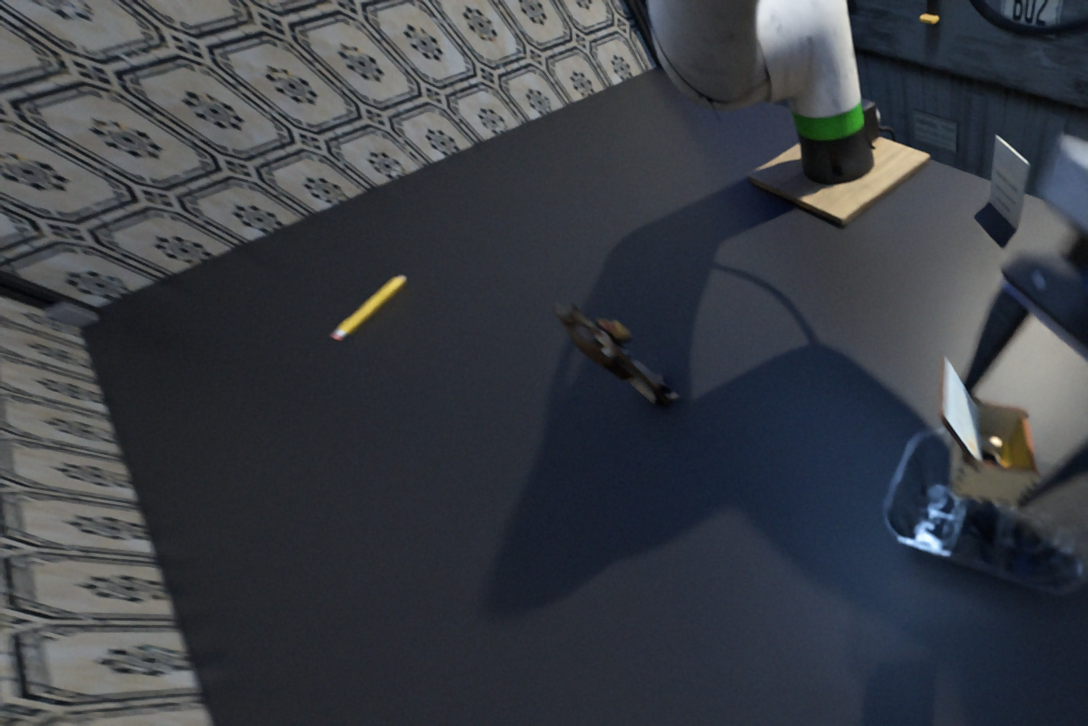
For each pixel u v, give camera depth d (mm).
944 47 1024
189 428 505
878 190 679
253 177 670
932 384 497
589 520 427
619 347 417
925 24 1010
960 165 1270
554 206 715
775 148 785
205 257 674
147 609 385
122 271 628
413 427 493
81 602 358
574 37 866
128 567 402
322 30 650
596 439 476
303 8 629
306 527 435
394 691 356
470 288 616
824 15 517
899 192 698
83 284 610
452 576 403
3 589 333
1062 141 1041
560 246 658
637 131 839
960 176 715
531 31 816
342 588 401
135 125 581
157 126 592
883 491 431
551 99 888
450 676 360
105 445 486
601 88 941
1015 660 350
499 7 770
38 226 567
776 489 436
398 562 412
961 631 363
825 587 385
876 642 361
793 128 821
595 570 401
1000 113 1081
